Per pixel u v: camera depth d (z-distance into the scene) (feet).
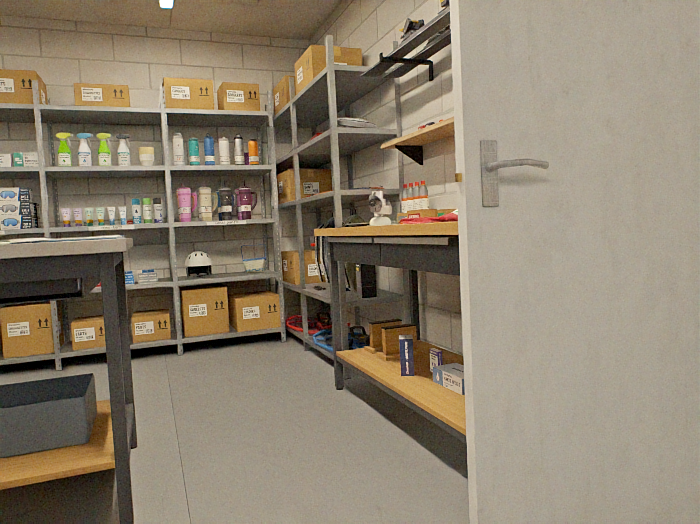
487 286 4.016
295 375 10.803
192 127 14.623
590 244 4.278
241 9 13.322
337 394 9.434
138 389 10.368
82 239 5.455
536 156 4.095
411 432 7.546
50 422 5.703
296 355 12.519
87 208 12.565
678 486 4.662
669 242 4.518
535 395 4.184
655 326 4.511
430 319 10.059
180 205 13.310
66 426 5.760
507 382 4.103
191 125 14.482
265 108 15.130
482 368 4.033
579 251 4.250
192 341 13.244
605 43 4.240
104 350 12.529
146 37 14.122
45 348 12.244
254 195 15.303
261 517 5.501
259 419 8.375
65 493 6.240
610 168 4.305
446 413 6.214
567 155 4.178
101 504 5.938
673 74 4.455
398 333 8.962
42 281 5.235
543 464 4.233
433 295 9.887
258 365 11.761
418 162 9.808
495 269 4.031
